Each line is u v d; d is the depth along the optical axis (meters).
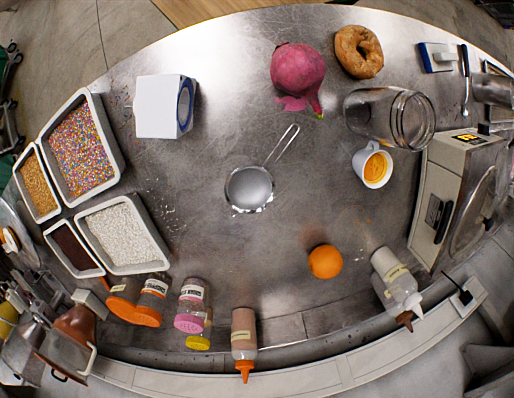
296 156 0.289
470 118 0.235
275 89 0.239
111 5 0.547
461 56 0.159
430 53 0.168
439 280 0.380
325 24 0.186
